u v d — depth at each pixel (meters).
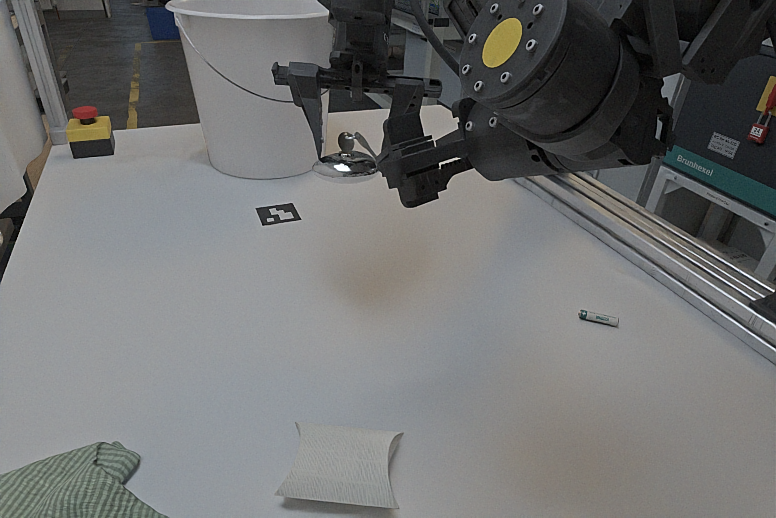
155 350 0.509
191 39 0.747
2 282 0.589
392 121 0.324
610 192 0.793
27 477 0.368
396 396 0.475
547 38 0.204
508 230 0.755
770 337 0.534
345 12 0.435
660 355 0.540
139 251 0.659
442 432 0.443
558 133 0.242
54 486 0.367
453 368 0.509
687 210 1.883
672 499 0.398
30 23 0.860
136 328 0.535
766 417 0.473
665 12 0.218
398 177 0.306
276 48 0.737
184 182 0.839
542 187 0.853
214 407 0.453
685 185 1.553
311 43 0.768
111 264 0.632
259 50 0.731
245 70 0.746
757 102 1.311
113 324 0.539
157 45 5.164
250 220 0.742
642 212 0.740
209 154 0.884
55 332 0.523
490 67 0.229
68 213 0.734
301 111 0.818
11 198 0.750
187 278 0.615
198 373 0.487
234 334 0.535
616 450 0.435
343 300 0.594
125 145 0.964
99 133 0.894
